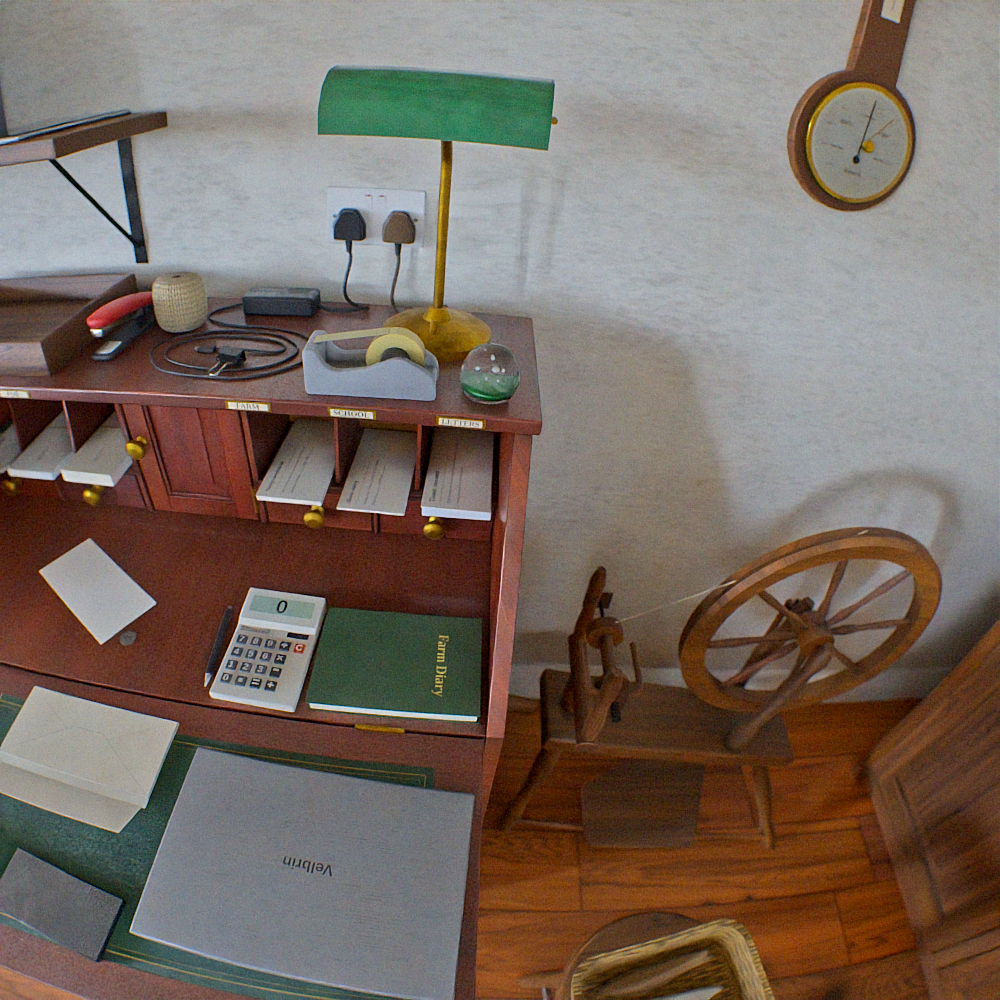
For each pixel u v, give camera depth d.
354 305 0.848
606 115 0.705
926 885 1.019
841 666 1.510
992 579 1.276
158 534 0.872
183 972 0.426
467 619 0.785
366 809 0.570
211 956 0.431
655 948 0.672
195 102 0.687
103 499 0.898
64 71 0.635
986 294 0.811
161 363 0.680
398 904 0.497
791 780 1.399
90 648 0.693
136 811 0.536
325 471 0.877
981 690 1.008
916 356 0.902
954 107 0.630
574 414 1.014
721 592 0.916
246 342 0.737
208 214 0.796
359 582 0.843
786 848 1.249
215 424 0.802
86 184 0.751
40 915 0.424
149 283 0.864
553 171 0.758
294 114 0.707
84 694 0.640
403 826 0.560
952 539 1.185
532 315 0.900
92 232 0.802
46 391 0.622
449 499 0.840
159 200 0.777
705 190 0.761
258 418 0.834
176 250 0.830
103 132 0.566
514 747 1.445
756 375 0.949
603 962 0.657
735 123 0.696
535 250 0.833
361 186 0.776
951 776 1.043
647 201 0.778
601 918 1.119
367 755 0.639
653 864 1.221
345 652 0.723
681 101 0.685
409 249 0.837
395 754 0.644
